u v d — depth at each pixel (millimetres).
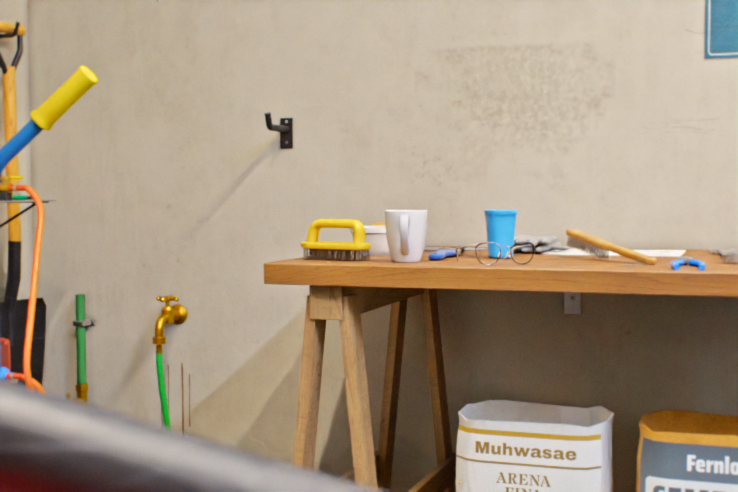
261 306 2980
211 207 3013
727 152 2570
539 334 2736
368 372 2889
